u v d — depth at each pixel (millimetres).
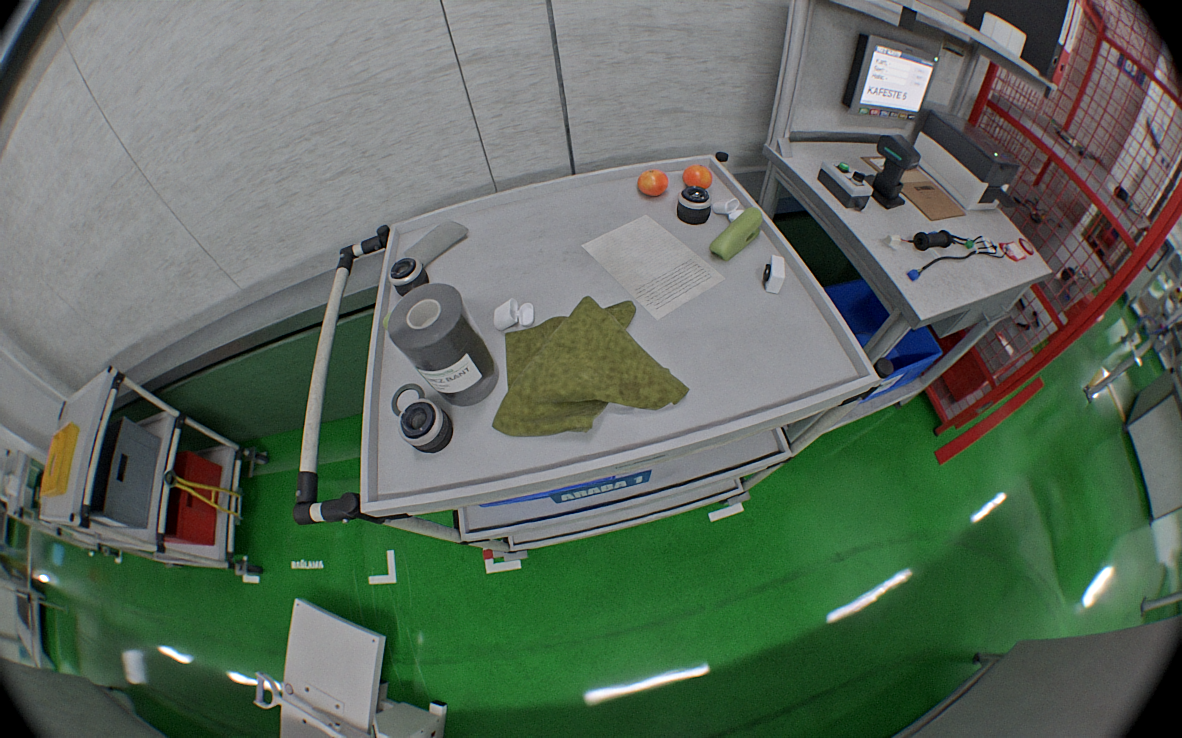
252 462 1524
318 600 1160
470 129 828
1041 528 841
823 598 1017
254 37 439
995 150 528
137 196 556
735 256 609
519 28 638
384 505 420
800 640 954
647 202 708
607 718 904
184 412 1246
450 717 920
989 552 901
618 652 1032
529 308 582
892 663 809
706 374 499
